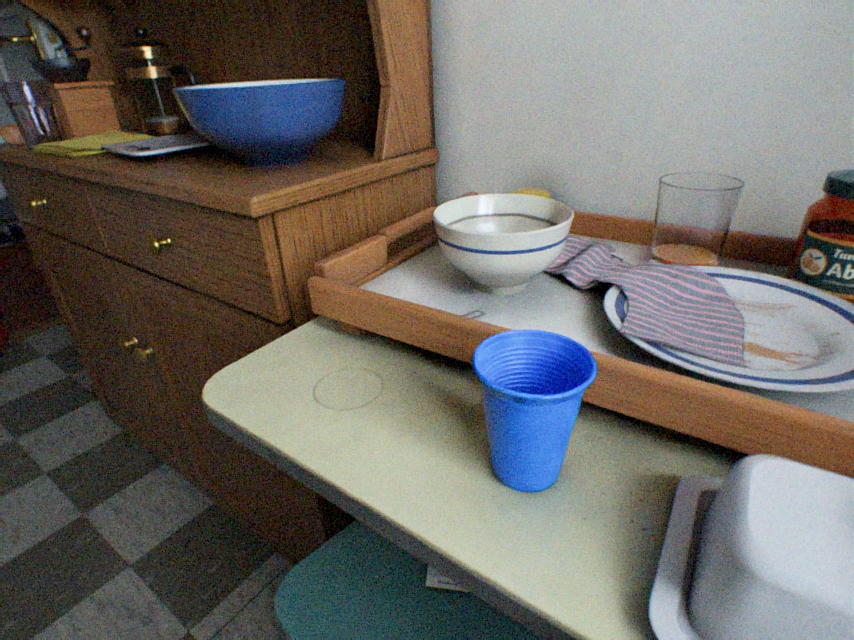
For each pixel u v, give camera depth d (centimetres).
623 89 61.4
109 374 123.5
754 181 57.2
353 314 45.2
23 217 112.4
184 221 67.4
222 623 98.6
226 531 118.2
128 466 138.9
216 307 72.3
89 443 148.2
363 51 78.9
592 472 31.7
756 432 28.6
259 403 39.7
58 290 120.6
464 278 52.3
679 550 25.0
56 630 98.6
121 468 138.3
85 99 103.3
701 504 27.9
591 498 29.9
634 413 32.8
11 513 125.6
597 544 27.1
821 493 22.0
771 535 20.3
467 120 76.0
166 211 69.4
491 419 28.6
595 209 69.7
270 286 61.0
